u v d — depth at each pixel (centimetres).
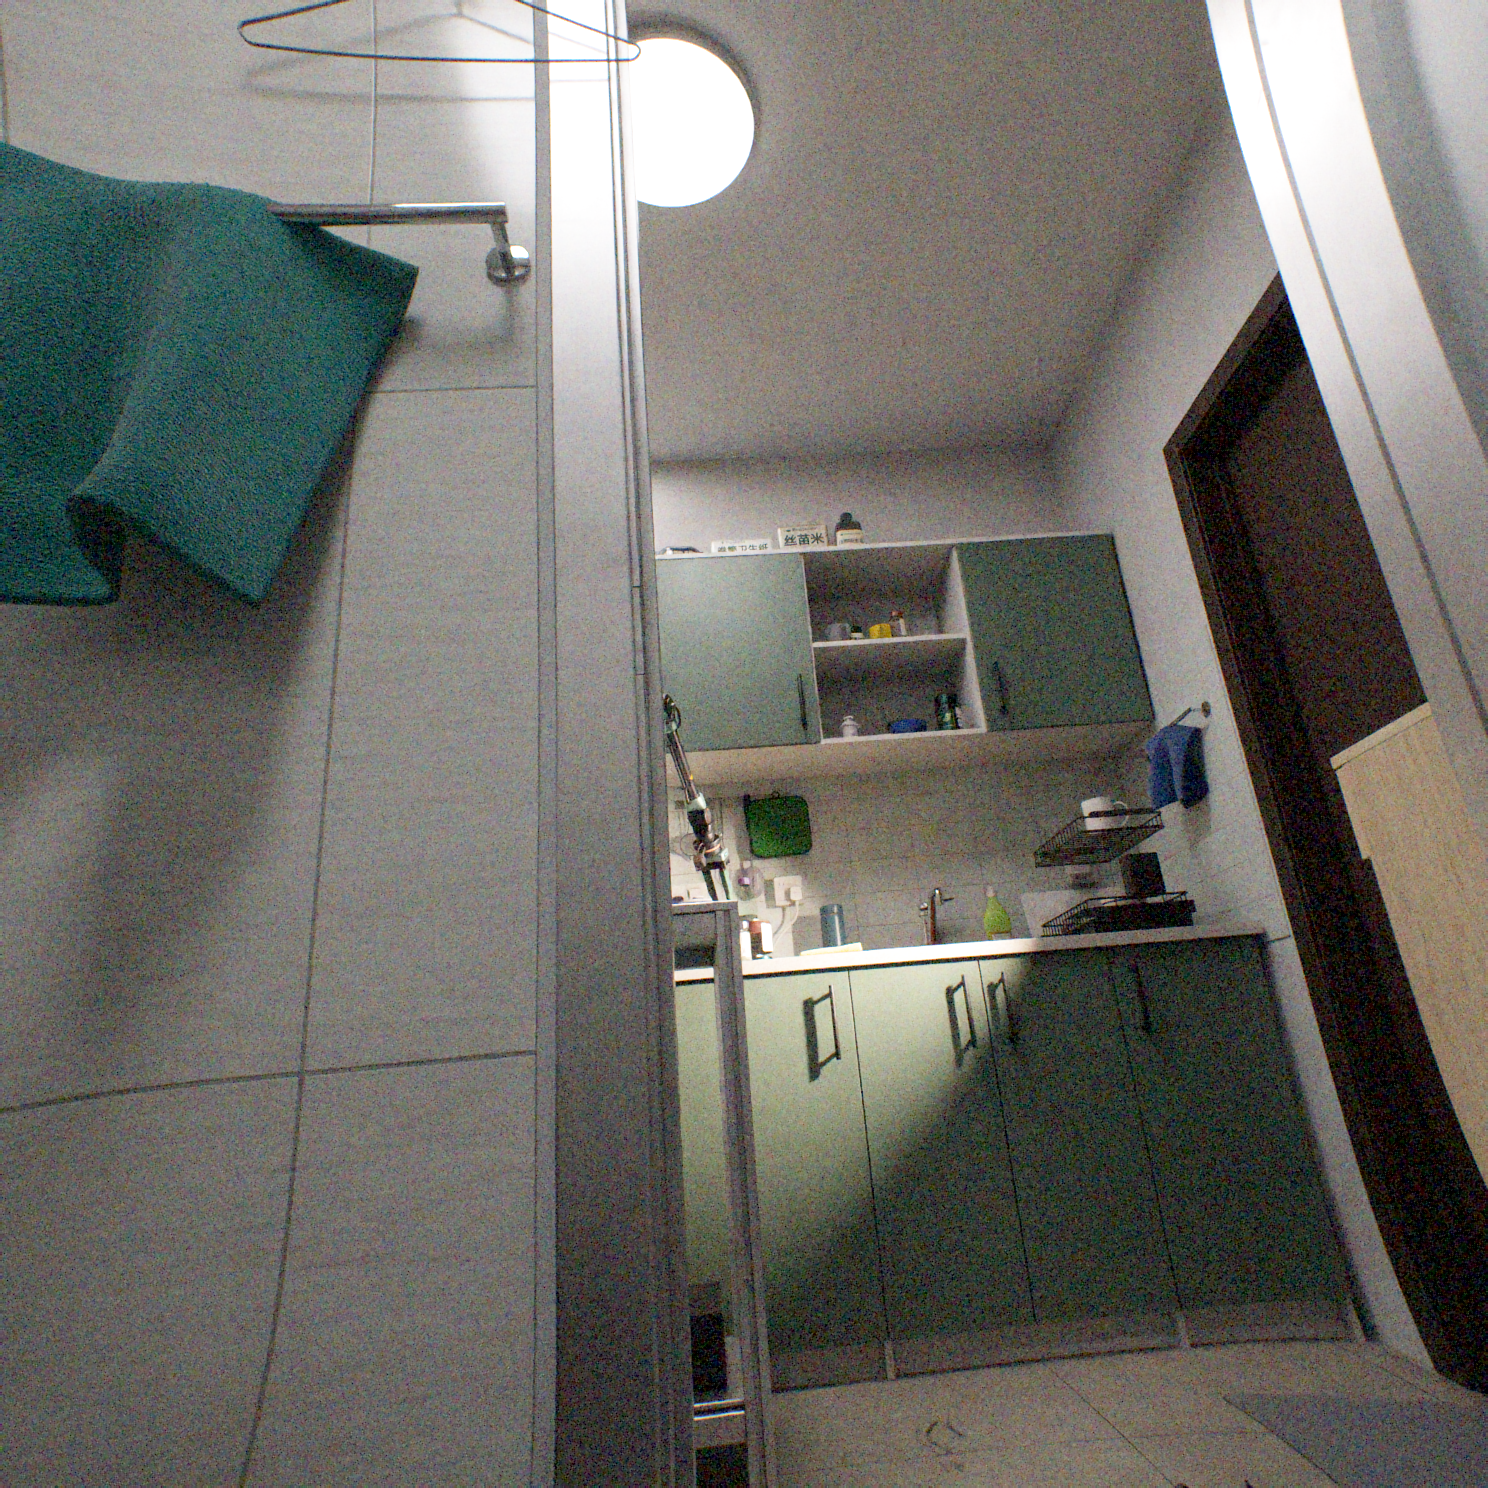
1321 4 102.1
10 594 73.3
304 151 99.5
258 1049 69.1
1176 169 248.7
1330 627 214.2
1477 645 83.3
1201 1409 167.8
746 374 303.4
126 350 82.3
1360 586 203.6
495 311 93.5
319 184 98.1
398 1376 62.6
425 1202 66.1
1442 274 88.7
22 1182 65.9
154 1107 67.5
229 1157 66.6
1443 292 88.0
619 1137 67.2
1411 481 89.6
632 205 105.1
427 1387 62.4
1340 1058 203.1
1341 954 208.8
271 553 75.9
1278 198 112.3
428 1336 63.3
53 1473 61.4
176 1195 65.7
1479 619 82.9
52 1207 65.4
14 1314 63.7
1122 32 216.4
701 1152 207.4
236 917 72.2
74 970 70.5
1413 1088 198.5
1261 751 225.6
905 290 277.7
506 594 82.8
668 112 214.6
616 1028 69.7
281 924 72.2
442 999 70.8
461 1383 62.5
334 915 72.6
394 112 102.1
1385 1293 199.6
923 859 292.1
